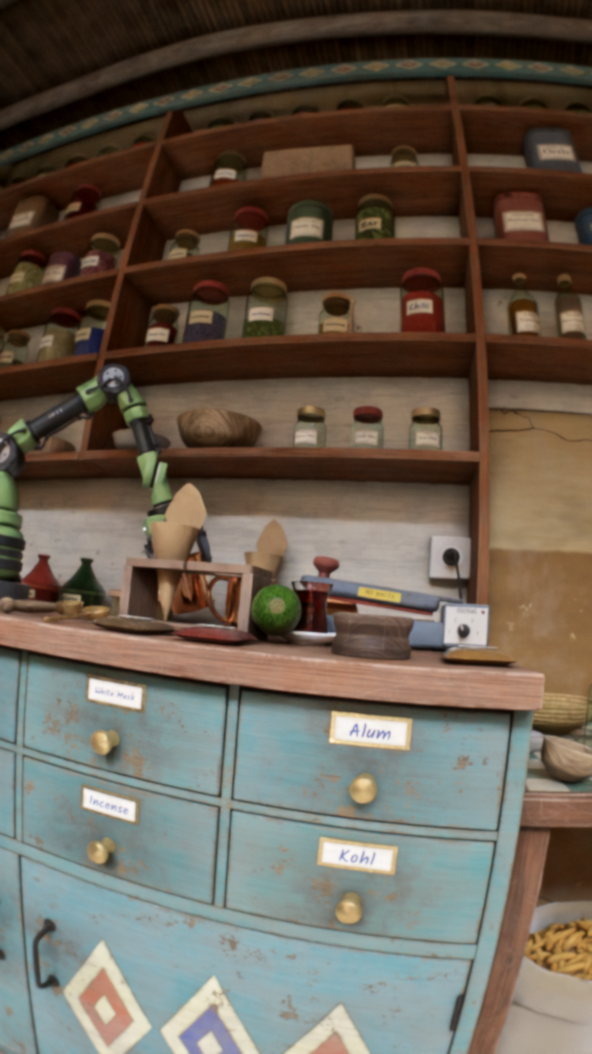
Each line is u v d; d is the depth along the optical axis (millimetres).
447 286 1136
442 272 1086
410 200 1136
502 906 447
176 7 1053
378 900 477
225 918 512
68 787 580
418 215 1186
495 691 458
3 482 847
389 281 1150
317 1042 457
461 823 473
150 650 545
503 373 1048
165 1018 503
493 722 483
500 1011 466
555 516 1018
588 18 888
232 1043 477
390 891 476
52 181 1371
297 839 509
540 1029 540
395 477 1064
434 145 1182
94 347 1207
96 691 588
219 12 1079
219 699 553
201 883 523
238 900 511
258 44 1146
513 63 1014
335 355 1067
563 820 482
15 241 1334
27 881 577
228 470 1123
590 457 1017
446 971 446
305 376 1181
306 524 1134
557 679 967
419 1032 435
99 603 1132
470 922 450
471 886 458
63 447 1202
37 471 1244
